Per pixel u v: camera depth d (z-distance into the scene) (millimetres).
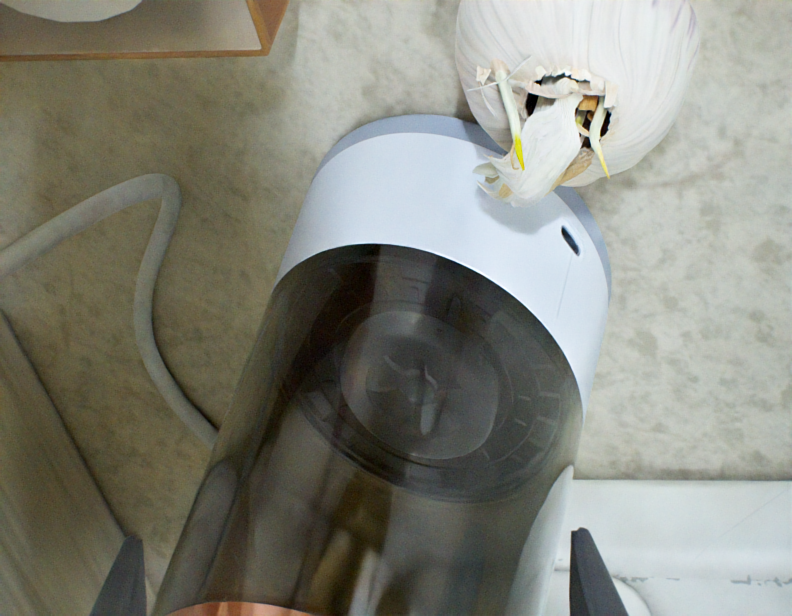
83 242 580
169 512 670
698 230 497
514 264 473
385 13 479
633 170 489
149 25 474
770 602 539
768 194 481
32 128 551
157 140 538
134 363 615
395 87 495
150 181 506
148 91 525
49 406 640
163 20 474
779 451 547
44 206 574
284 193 537
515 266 473
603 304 507
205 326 590
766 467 554
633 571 550
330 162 508
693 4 447
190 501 661
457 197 478
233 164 535
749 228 491
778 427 540
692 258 505
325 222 487
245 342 589
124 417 638
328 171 505
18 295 609
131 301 593
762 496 544
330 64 497
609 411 558
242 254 561
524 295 471
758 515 540
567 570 560
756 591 537
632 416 557
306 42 494
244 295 574
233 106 519
